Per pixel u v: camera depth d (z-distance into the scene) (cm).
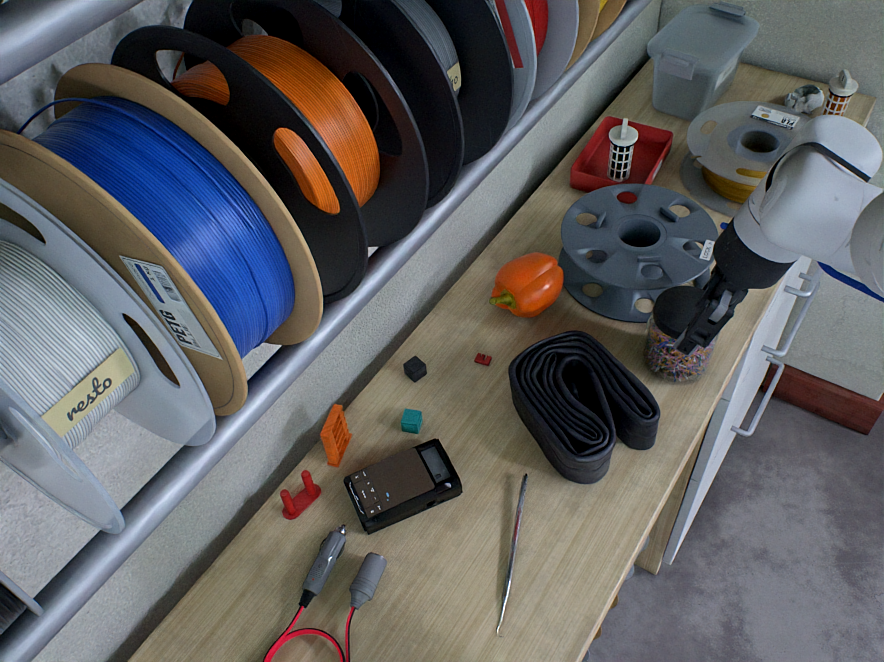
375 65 45.6
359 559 84.7
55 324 38.0
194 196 39.8
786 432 188.4
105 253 40.6
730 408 125.1
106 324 39.5
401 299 104.9
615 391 90.3
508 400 97.0
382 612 80.9
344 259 49.3
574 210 108.9
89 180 36.1
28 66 28.7
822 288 167.8
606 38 74.6
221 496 87.1
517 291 100.8
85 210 38.3
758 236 78.3
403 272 102.4
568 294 107.8
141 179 39.0
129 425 70.4
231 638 80.0
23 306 37.6
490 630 79.2
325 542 84.2
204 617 81.6
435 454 89.8
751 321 103.1
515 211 126.2
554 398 89.8
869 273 53.6
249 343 44.9
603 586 81.5
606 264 101.9
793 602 162.5
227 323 41.8
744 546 170.8
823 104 132.4
